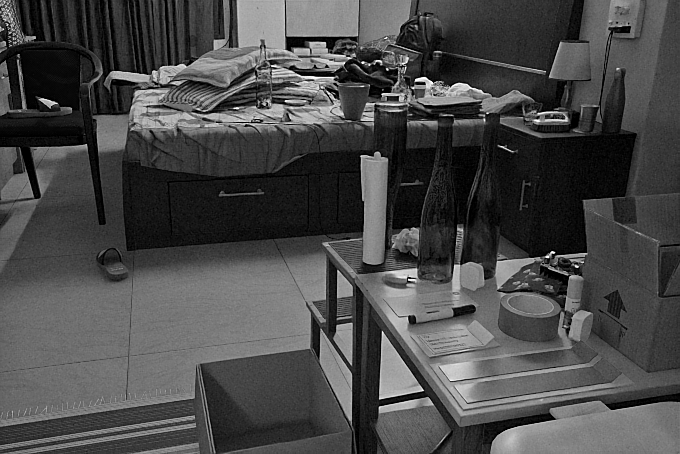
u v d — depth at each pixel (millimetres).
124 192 2697
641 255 1027
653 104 2656
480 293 1327
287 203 2900
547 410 975
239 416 1596
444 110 3076
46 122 2935
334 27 6100
